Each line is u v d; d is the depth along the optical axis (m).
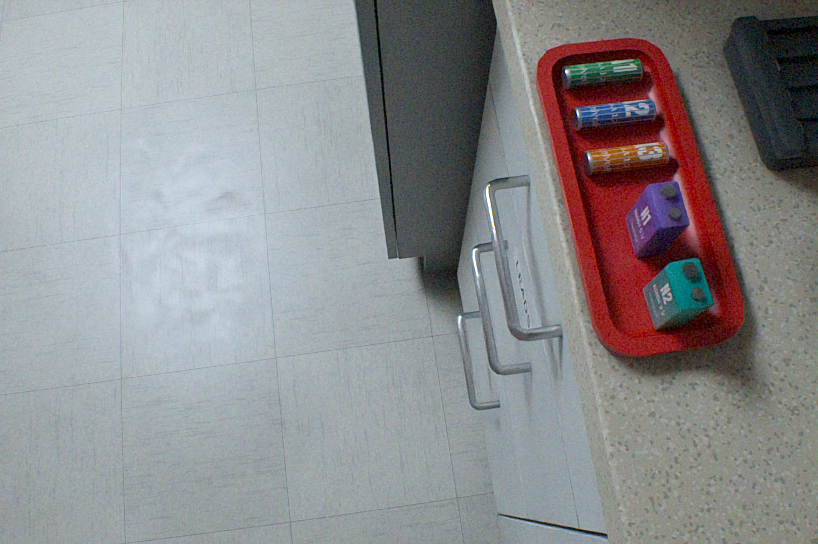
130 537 1.208
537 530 0.742
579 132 0.411
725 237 0.394
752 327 0.377
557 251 0.407
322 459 1.249
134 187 1.423
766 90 0.393
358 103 1.480
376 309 1.336
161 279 1.359
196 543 1.204
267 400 1.283
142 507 1.224
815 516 0.345
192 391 1.289
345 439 1.260
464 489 1.230
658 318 0.362
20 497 1.229
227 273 1.362
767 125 0.394
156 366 1.304
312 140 1.453
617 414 0.363
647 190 0.353
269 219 1.397
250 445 1.257
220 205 1.408
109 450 1.256
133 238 1.387
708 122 0.418
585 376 0.381
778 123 0.386
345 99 1.483
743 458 0.355
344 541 1.204
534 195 0.542
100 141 1.458
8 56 1.533
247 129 1.463
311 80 1.499
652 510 0.348
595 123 0.401
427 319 1.329
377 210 1.401
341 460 1.248
